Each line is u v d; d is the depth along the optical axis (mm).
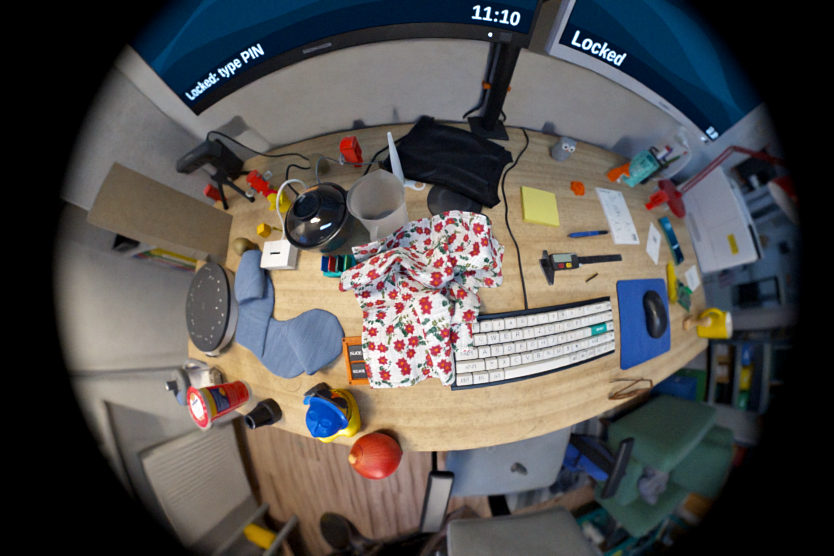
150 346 358
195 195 305
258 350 247
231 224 328
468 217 253
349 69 248
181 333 567
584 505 562
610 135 348
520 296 283
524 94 304
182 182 255
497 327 250
